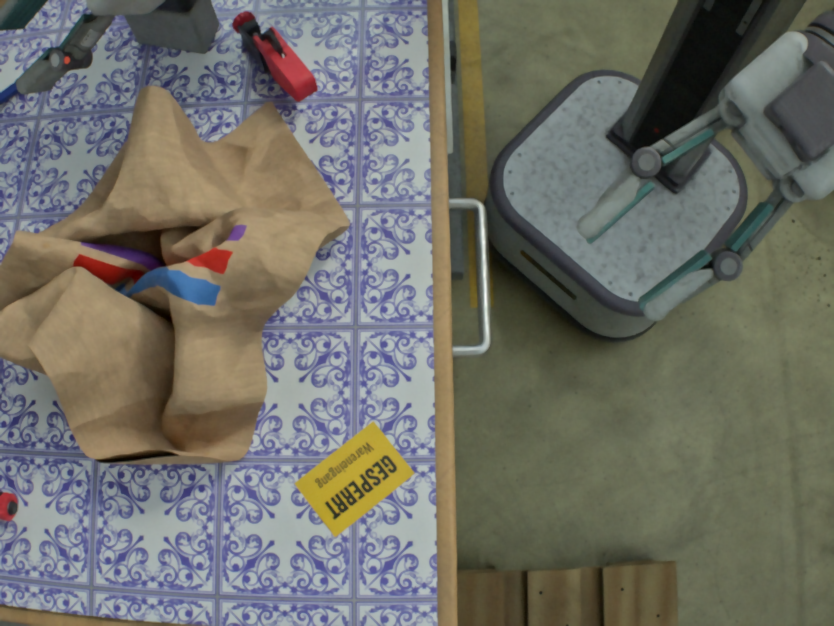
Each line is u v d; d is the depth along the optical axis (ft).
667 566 4.164
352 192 1.573
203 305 1.204
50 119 1.630
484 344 1.795
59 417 1.426
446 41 3.615
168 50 1.683
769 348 5.044
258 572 1.346
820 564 4.589
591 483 4.773
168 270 1.215
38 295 1.299
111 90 1.651
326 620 1.322
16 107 1.642
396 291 1.509
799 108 0.949
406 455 1.414
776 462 4.806
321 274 1.519
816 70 0.933
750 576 4.579
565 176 4.461
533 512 4.718
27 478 1.388
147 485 1.390
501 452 4.831
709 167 4.496
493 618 4.083
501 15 5.845
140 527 1.366
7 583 1.323
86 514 1.371
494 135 5.509
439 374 1.472
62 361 1.186
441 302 1.515
